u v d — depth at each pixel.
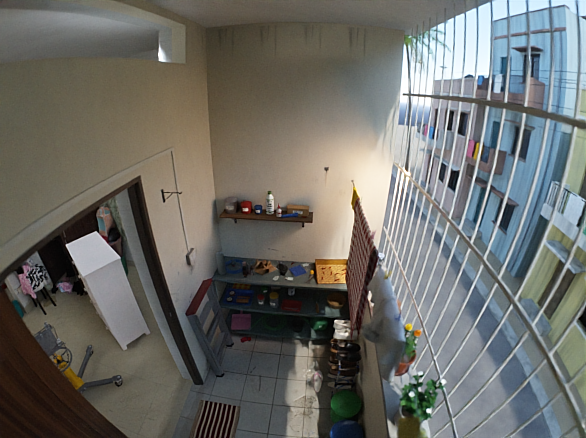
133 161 1.269
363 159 2.280
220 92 2.118
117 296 2.324
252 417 2.000
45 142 0.687
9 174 0.542
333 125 2.174
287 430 1.899
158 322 1.910
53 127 0.713
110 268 2.208
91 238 2.534
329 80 2.010
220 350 2.375
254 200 2.548
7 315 0.486
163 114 1.504
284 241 2.723
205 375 2.338
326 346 2.768
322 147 2.267
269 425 1.937
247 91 2.102
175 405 2.015
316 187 2.436
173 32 1.558
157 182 1.531
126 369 2.271
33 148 0.635
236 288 2.906
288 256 2.801
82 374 2.006
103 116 0.988
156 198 1.534
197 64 1.848
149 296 1.780
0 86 0.423
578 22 0.296
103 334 2.628
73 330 2.569
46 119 0.670
